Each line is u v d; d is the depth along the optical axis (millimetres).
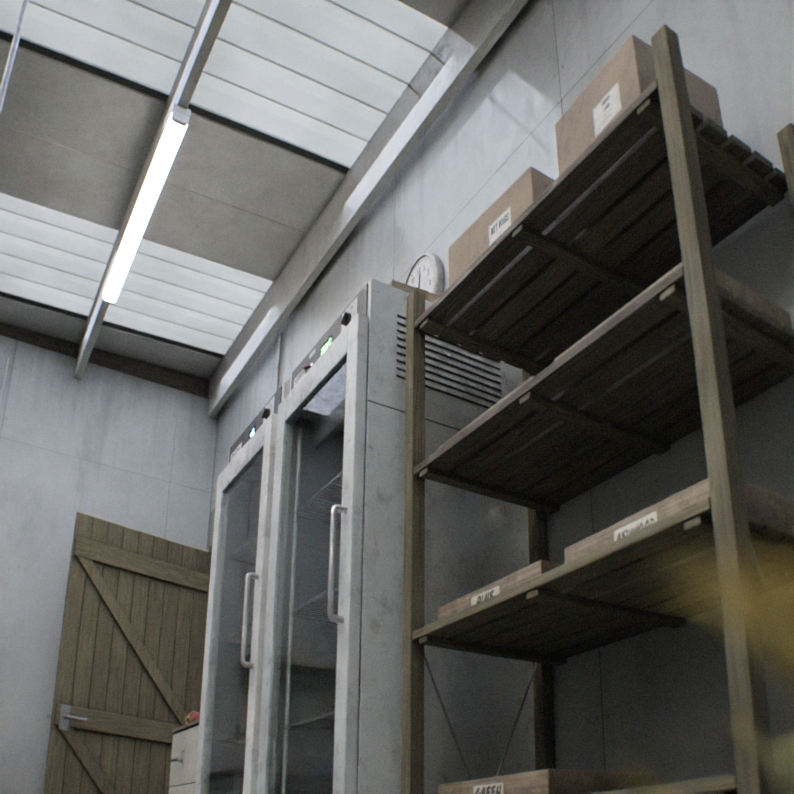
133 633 5149
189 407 6058
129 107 3930
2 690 4827
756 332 1668
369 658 2189
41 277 5121
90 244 4865
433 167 3692
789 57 1990
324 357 2677
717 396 1400
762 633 122
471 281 2270
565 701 2322
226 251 4936
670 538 1498
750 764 1203
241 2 3482
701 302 1471
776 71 2022
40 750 4847
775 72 2025
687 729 1921
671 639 2021
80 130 4039
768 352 1720
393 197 4023
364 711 2136
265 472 2994
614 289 2285
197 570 5597
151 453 5800
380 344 2509
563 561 2446
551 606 1880
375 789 2088
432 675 2188
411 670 2138
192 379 6189
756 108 2066
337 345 2597
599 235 2092
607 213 2026
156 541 5442
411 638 2166
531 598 1771
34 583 5115
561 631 2078
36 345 5604
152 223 4687
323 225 4589
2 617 4949
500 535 2547
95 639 4989
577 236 2119
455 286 2294
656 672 2044
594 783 1762
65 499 5376
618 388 1892
